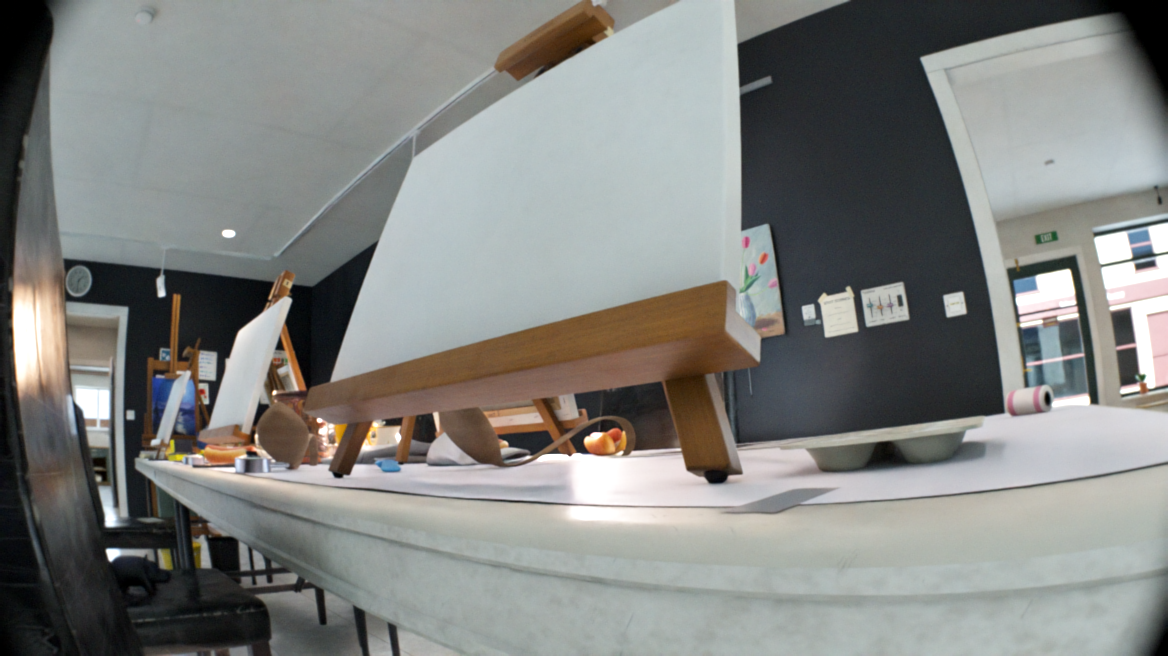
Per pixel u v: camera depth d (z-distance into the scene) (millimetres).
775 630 117
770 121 2487
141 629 699
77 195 2991
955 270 1896
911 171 2019
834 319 2261
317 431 1129
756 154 2540
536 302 346
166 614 750
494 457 622
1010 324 1717
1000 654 80
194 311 5126
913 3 1933
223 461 897
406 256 511
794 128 2401
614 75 404
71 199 3011
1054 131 3019
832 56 2249
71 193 2931
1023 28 1571
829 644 108
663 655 137
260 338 1159
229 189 3598
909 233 2034
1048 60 1593
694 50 350
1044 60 1602
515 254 384
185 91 2351
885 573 99
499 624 183
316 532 298
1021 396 491
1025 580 78
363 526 248
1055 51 1516
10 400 121
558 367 289
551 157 409
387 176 3866
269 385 2092
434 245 479
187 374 1899
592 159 372
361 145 3377
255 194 3769
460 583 199
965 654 86
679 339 240
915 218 2014
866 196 2166
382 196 4183
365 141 3336
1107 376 4078
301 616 2270
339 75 2601
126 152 2715
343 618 2305
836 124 2254
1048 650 73
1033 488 104
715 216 278
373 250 5138
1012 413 508
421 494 297
